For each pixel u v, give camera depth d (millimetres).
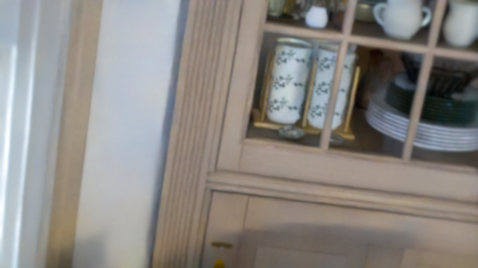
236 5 1930
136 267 2106
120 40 1854
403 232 2108
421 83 2004
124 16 1842
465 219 2097
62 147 1817
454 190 2083
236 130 2013
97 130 1887
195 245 2092
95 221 1965
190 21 1921
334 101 2006
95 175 1922
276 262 2117
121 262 2064
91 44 1779
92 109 1859
